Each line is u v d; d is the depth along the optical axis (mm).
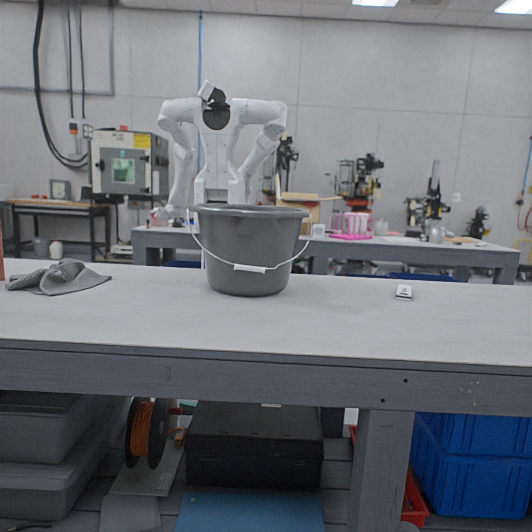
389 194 6009
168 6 5433
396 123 5809
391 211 6059
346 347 782
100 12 5551
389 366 748
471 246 2546
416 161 5912
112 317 879
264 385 760
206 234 1079
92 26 5587
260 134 1865
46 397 1004
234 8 5389
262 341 789
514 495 1096
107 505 1075
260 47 5624
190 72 5695
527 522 1115
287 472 1165
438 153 5887
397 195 6011
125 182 4826
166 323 861
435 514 1126
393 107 5766
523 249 6157
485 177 5950
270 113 1581
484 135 5833
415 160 5909
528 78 5677
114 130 4730
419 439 1250
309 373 754
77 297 1012
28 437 975
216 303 1026
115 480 1169
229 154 1655
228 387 761
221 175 1676
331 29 5571
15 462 1007
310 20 5551
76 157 5855
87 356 751
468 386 757
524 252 6167
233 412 1276
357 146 5876
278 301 1075
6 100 5788
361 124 5815
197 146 5894
